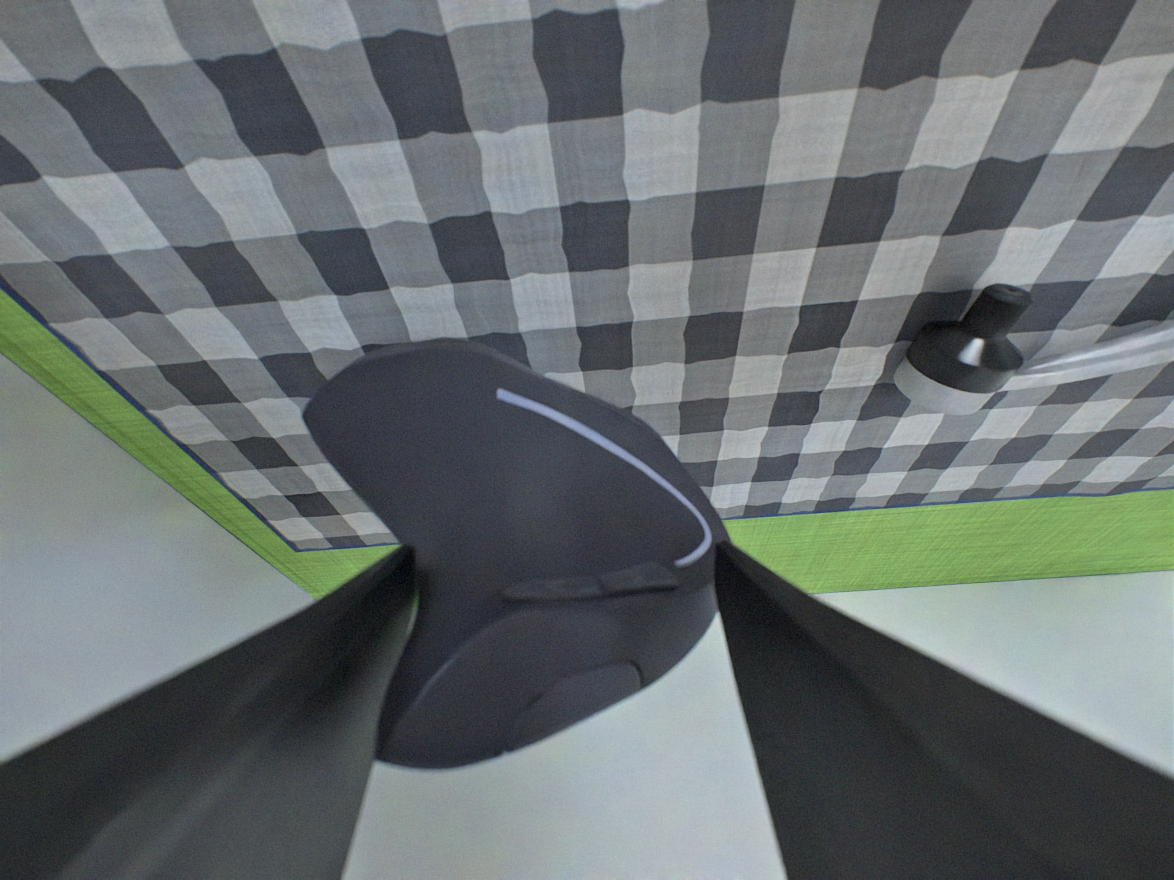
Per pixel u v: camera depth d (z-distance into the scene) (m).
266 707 0.051
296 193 0.152
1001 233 0.169
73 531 0.216
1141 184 0.158
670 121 0.141
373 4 0.118
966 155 0.150
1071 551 0.357
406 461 0.103
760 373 0.215
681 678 0.360
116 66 0.126
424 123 0.139
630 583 0.088
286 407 0.222
